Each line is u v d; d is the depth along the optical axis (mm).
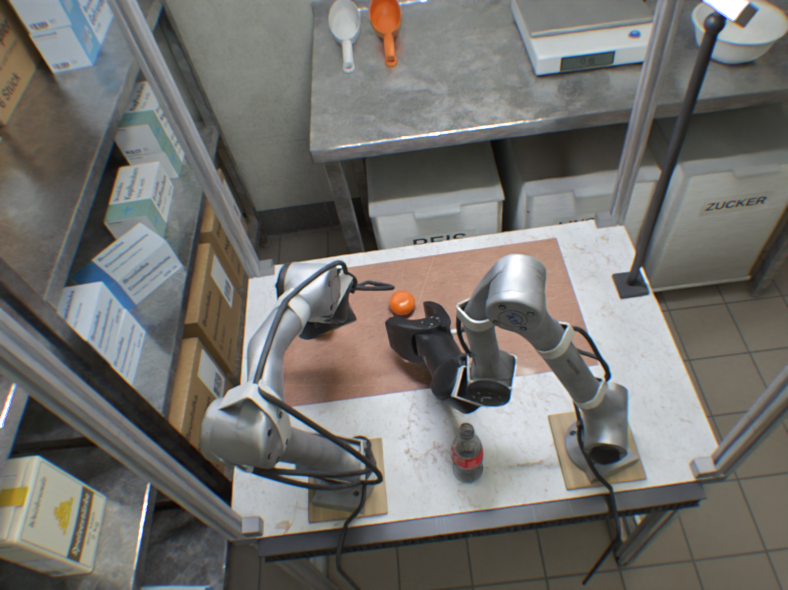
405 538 963
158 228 1598
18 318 871
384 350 1177
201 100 1829
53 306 956
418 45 1545
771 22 1336
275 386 604
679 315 2006
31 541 952
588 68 1406
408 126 1348
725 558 1549
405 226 1601
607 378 839
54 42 1310
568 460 997
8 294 869
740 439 852
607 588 1541
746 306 1997
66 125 1230
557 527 1647
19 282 883
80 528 1083
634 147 1119
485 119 1333
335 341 1202
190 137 1007
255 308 1277
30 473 984
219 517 887
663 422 1026
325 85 1483
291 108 1954
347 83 1477
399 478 1021
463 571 1606
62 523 1033
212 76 1836
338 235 2404
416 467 1029
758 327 1945
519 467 1009
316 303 725
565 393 1080
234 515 949
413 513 983
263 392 583
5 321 489
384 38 1525
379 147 1340
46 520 994
